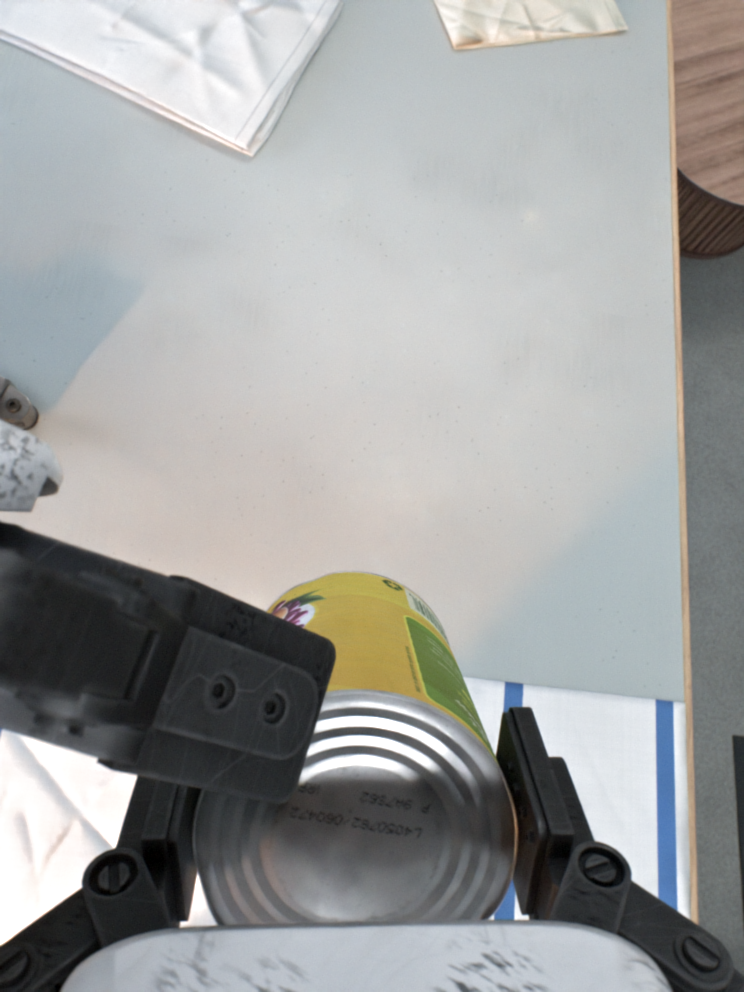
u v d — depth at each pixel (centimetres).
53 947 13.6
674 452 62.3
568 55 73.3
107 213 60.7
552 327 64.0
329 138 66.2
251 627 13.3
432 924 12.2
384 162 66.3
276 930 12.0
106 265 59.4
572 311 64.8
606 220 68.2
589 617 57.0
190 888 16.7
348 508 56.6
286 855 16.9
